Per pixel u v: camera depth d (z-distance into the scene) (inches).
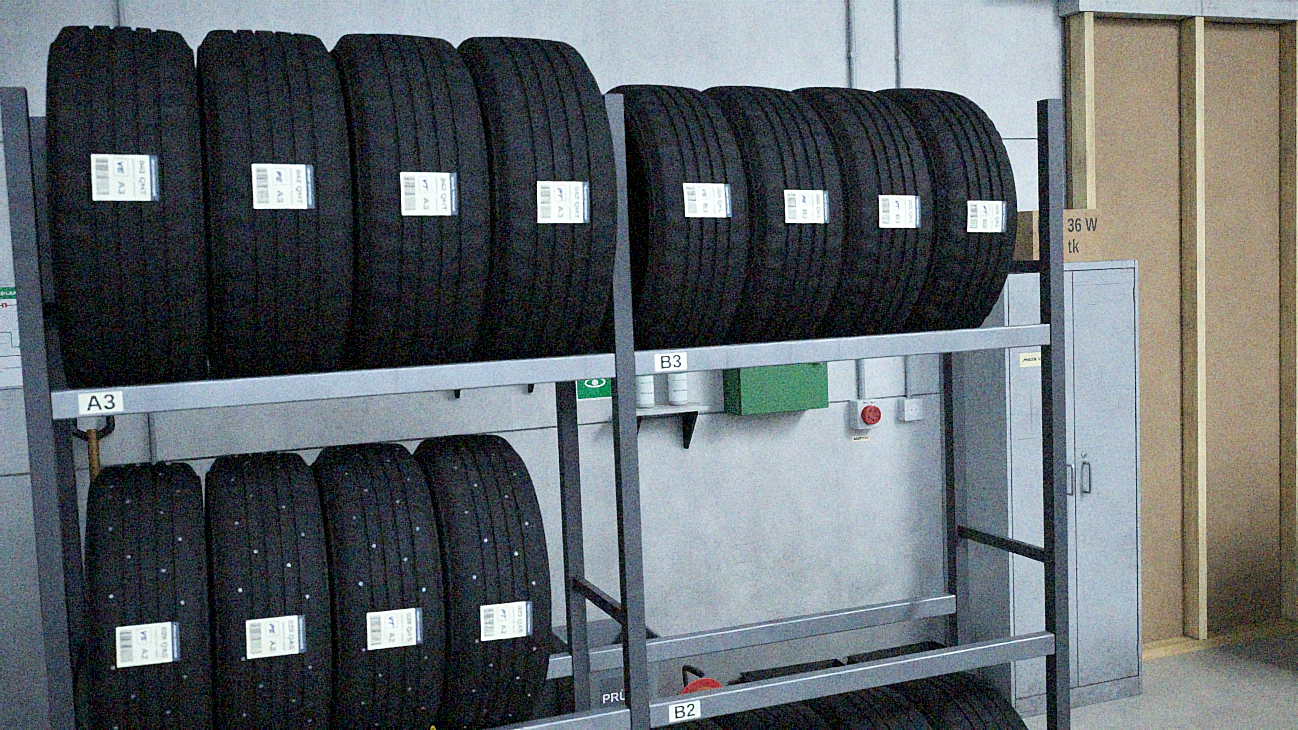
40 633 150.99
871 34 187.29
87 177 80.31
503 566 93.89
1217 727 178.01
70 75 82.28
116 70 83.50
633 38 173.75
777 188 100.03
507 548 94.66
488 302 94.32
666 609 180.76
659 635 166.79
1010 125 197.27
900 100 112.09
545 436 172.58
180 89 84.31
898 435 193.21
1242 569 219.00
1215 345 213.71
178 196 82.25
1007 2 195.69
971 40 193.72
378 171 86.92
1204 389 208.80
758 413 177.66
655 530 179.39
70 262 80.50
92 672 84.26
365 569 90.71
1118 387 187.13
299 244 85.24
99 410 86.05
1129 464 188.77
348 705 91.47
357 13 160.08
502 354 97.45
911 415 191.52
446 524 94.95
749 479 184.36
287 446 160.15
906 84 189.99
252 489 92.36
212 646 105.65
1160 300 208.79
